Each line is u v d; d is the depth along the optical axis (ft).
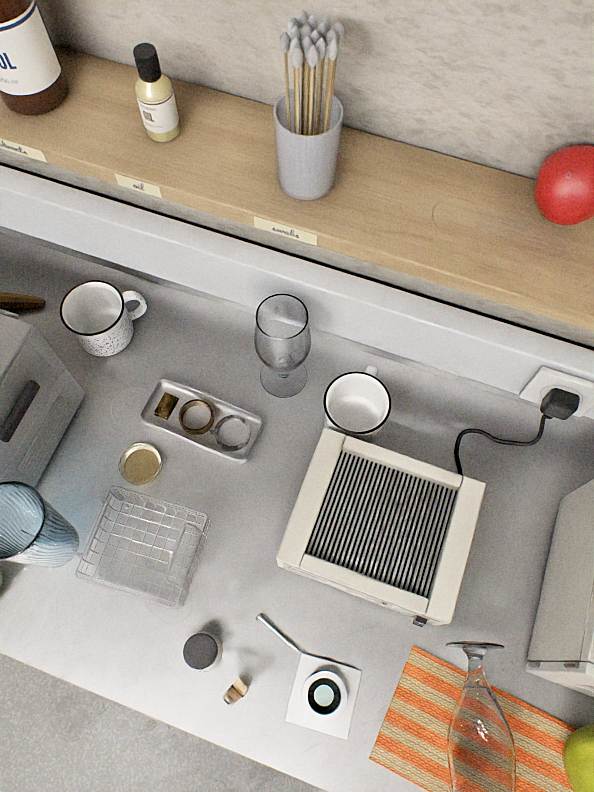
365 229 1.814
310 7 1.667
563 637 2.302
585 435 3.007
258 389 3.084
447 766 2.459
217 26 1.821
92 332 3.176
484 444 2.986
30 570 2.745
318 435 2.996
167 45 1.946
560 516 2.769
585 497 2.553
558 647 2.315
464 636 2.657
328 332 2.886
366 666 2.609
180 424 2.997
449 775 2.448
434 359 2.762
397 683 2.585
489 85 1.684
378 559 2.544
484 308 2.567
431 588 2.487
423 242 1.799
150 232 2.680
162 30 1.903
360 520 2.604
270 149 1.926
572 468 2.944
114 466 2.928
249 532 2.817
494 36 1.562
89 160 1.903
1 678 5.150
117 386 3.084
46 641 2.635
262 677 2.589
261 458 2.949
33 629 2.653
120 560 2.736
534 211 1.844
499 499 2.884
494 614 2.692
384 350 2.848
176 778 4.890
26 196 2.758
